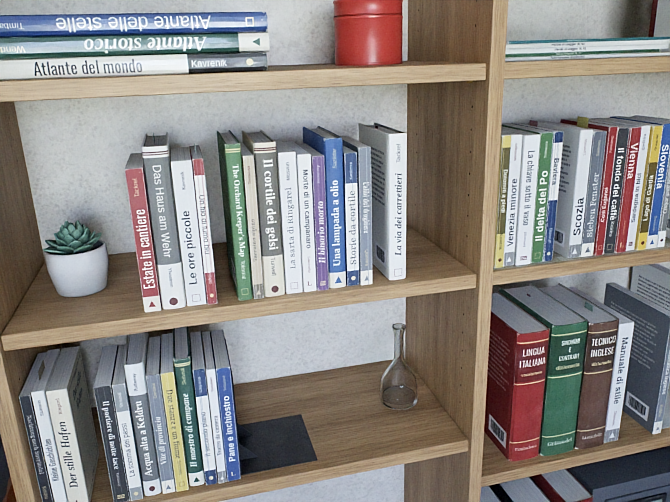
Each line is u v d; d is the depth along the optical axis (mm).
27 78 689
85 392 921
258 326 1145
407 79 776
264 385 1161
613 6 1138
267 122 1035
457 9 863
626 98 1205
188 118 1000
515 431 1031
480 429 973
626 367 1050
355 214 832
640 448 1095
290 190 797
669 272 1229
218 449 883
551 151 880
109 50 700
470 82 842
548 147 877
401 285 865
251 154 777
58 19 677
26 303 835
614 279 1334
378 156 863
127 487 864
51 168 968
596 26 1141
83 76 701
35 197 975
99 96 689
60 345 1054
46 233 996
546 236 923
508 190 883
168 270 785
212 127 1014
